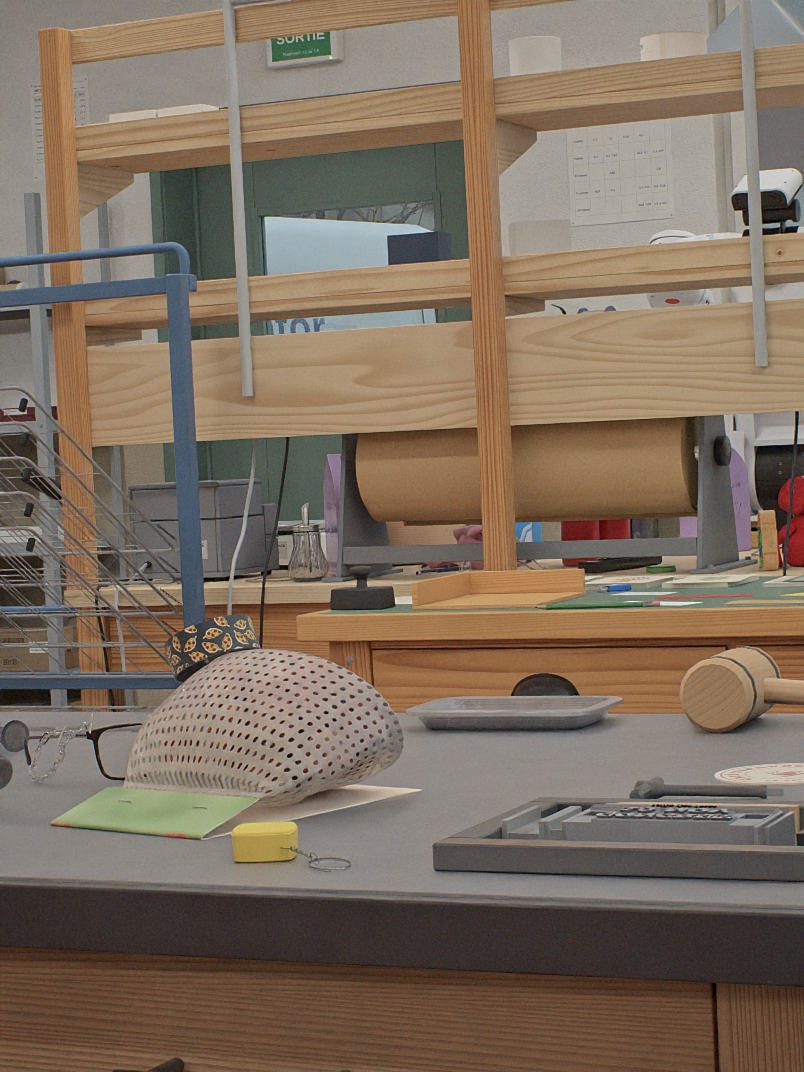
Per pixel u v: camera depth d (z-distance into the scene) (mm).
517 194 6688
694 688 1908
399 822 1540
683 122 6481
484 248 4004
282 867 1396
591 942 1249
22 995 1443
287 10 4178
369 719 1615
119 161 4396
